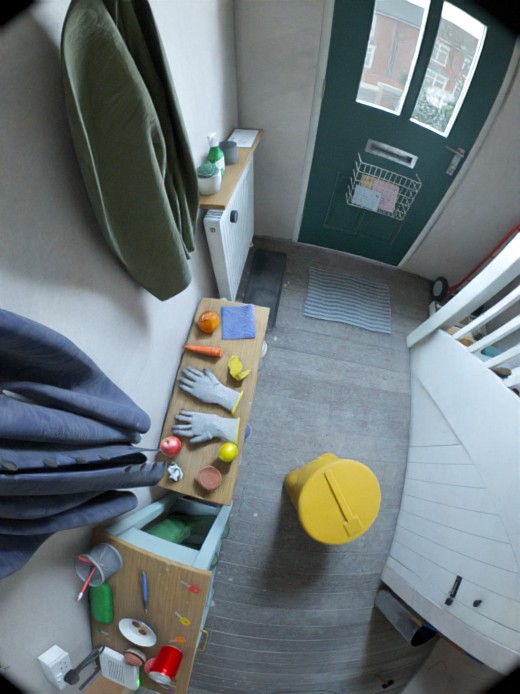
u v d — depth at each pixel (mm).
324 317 1492
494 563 325
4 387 167
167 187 419
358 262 1671
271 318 1495
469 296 842
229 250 997
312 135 938
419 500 937
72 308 348
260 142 1016
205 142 670
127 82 162
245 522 1096
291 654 727
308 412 1301
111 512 346
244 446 1240
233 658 715
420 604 531
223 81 586
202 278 1033
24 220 199
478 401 731
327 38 419
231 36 437
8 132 103
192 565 430
